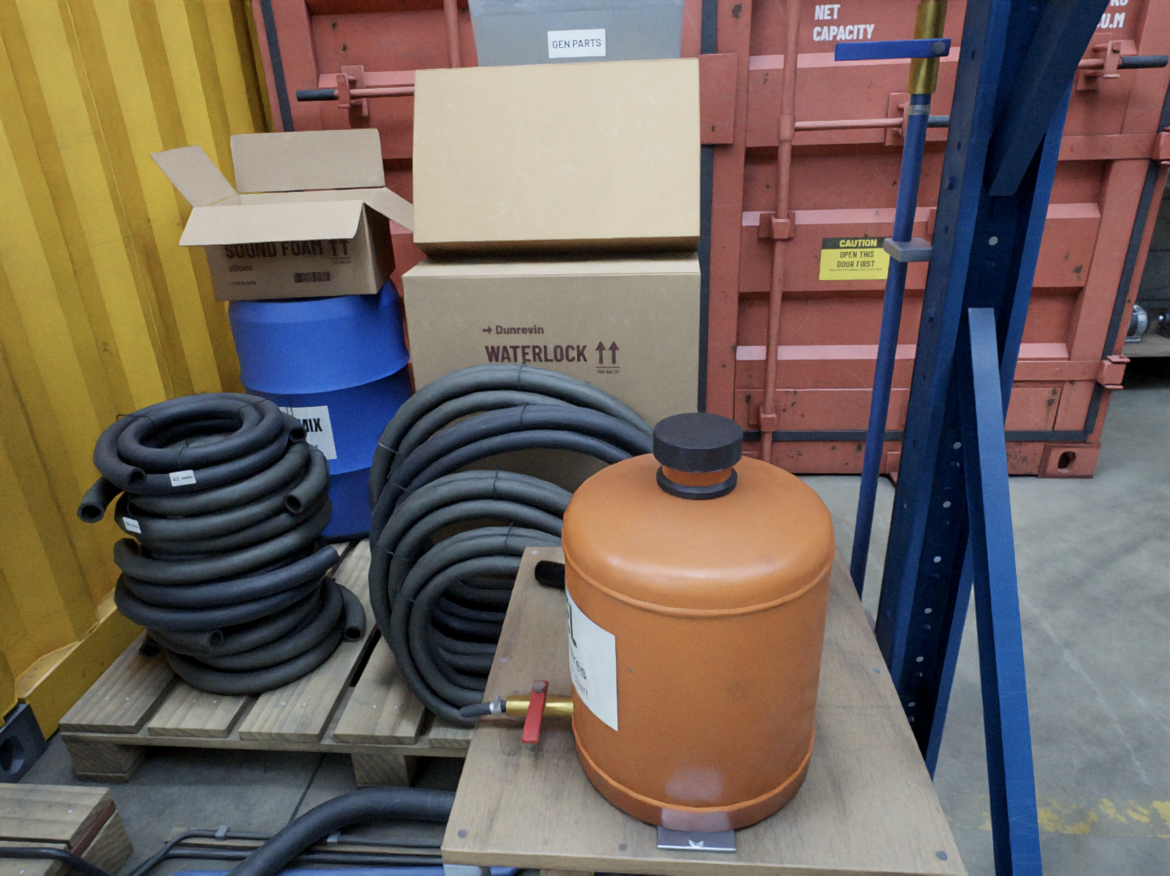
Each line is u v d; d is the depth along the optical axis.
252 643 1.457
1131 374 3.236
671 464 0.567
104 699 1.489
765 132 2.104
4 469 1.484
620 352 1.535
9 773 1.485
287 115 2.178
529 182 1.535
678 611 0.524
